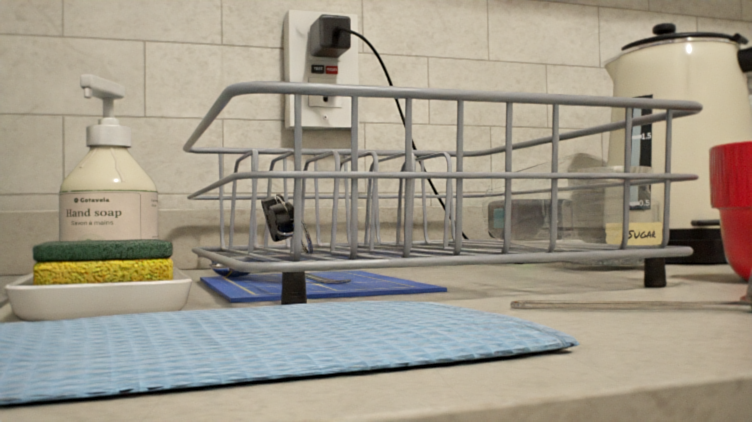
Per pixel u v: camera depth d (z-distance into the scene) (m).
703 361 0.222
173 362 0.213
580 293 0.431
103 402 0.184
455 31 0.827
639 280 0.511
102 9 0.708
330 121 0.751
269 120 0.758
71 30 0.698
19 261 0.673
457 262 0.402
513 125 0.848
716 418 0.200
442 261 0.399
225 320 0.283
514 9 0.852
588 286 0.474
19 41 0.684
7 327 0.268
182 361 0.214
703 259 0.656
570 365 0.221
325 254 0.539
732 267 0.480
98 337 0.252
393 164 0.800
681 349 0.243
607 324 0.304
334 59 0.752
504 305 0.379
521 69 0.853
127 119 0.713
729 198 0.463
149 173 0.719
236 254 0.621
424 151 0.742
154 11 0.723
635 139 0.709
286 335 0.256
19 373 0.199
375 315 0.291
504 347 0.231
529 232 0.733
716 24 0.946
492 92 0.405
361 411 0.172
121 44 0.713
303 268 0.375
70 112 0.697
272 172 0.368
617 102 0.430
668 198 0.448
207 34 0.739
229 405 0.179
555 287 0.472
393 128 0.801
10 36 0.681
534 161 0.855
